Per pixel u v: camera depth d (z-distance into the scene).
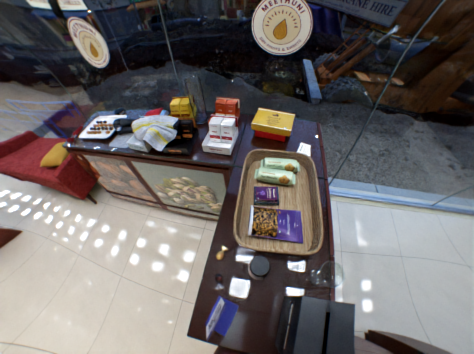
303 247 0.579
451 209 1.420
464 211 1.399
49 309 1.070
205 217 1.476
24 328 1.023
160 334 1.004
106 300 1.121
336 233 1.424
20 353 0.960
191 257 1.359
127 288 1.193
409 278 1.126
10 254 1.341
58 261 1.289
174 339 0.989
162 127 0.841
